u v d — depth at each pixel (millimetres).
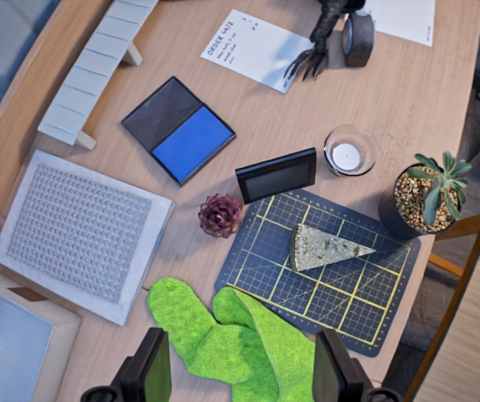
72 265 488
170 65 546
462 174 1308
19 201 514
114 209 498
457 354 588
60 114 478
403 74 513
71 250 492
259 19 548
